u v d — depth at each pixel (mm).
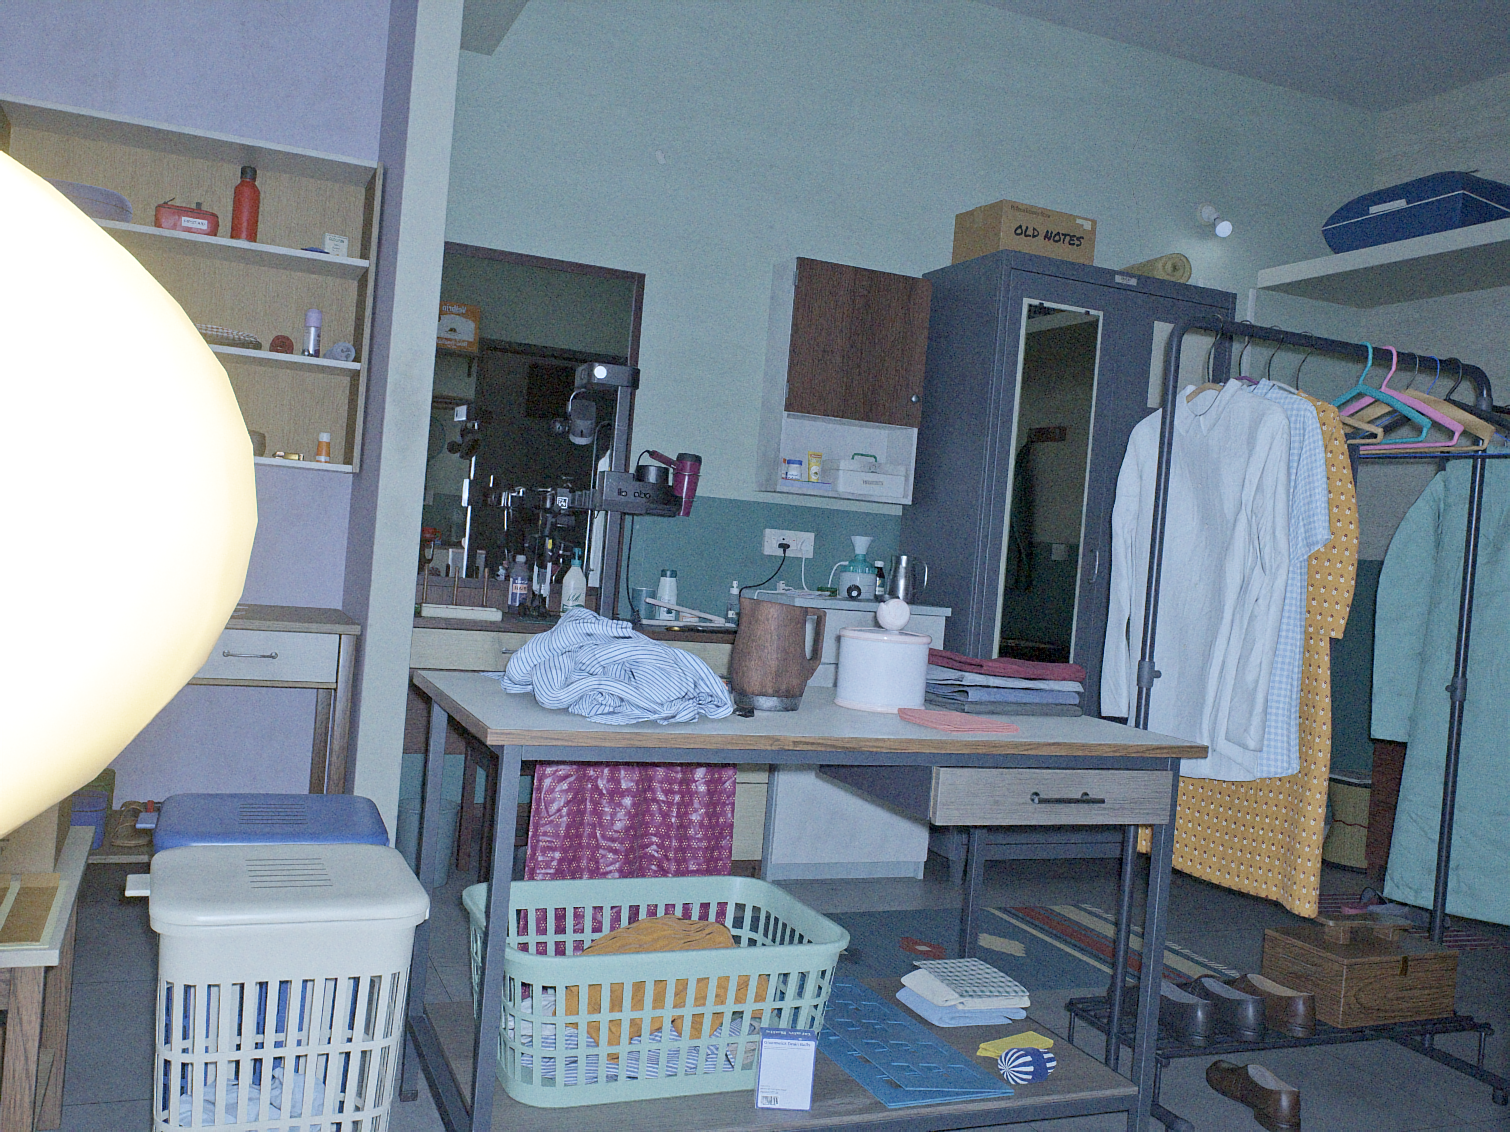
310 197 3821
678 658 1984
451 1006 2331
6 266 97
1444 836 2880
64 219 121
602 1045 1967
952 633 4232
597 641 1987
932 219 4619
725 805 2604
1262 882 2558
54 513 97
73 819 3207
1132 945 3650
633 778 2510
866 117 4504
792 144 4403
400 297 3327
